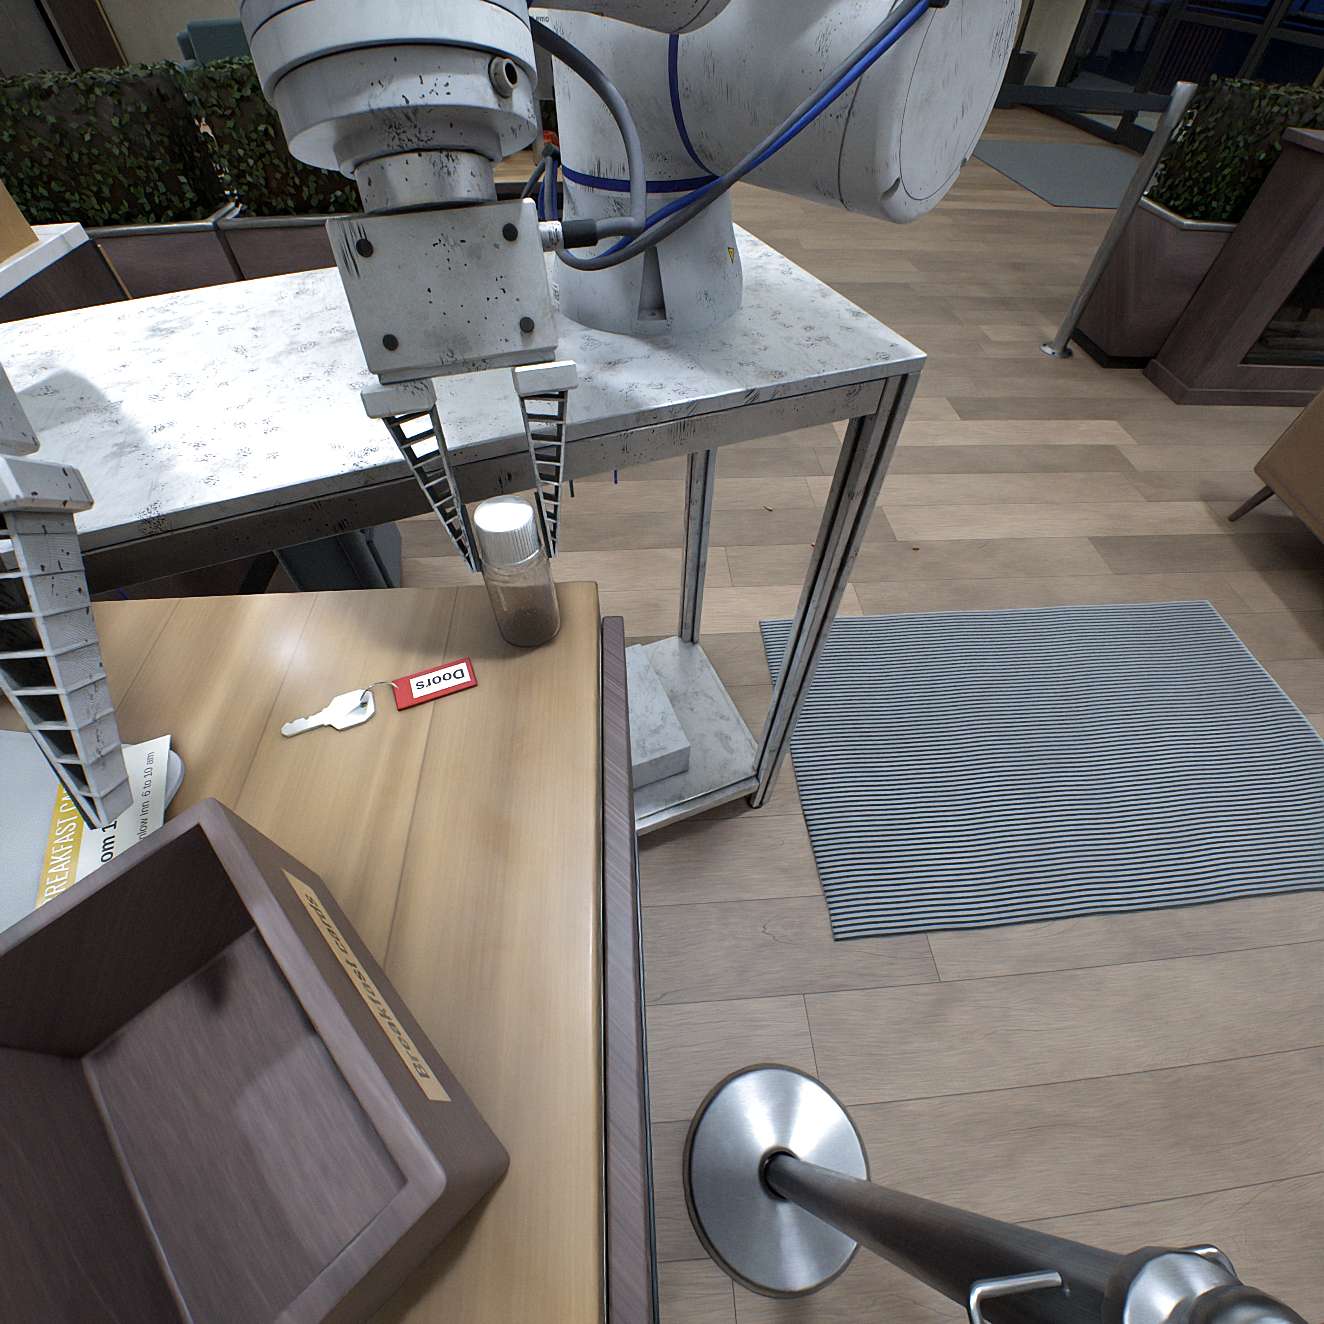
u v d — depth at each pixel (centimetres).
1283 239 202.3
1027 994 111.0
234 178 197.0
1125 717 149.5
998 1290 24.8
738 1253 86.0
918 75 32.3
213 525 42.0
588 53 42.9
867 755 142.1
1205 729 147.4
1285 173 199.1
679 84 39.7
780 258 69.9
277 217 202.9
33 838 27.6
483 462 46.6
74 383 50.9
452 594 38.3
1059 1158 95.5
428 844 28.2
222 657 34.9
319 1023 16.3
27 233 103.8
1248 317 221.5
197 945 23.1
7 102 173.7
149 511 39.8
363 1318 17.1
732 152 41.5
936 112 35.4
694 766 123.6
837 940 116.3
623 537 189.8
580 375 51.5
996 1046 105.7
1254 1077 102.0
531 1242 19.6
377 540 148.0
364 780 30.2
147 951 21.3
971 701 152.1
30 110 176.1
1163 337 254.7
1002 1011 109.2
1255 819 132.4
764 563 183.2
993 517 198.9
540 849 28.1
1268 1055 104.1
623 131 25.4
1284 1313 17.9
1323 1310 82.6
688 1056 104.7
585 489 204.9
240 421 46.8
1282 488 179.0
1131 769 140.3
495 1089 22.3
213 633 36.0
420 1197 14.0
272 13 17.3
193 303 61.3
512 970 24.9
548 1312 18.5
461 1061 22.8
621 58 41.4
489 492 48.8
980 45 34.7
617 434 49.3
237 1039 22.4
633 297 54.1
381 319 23.5
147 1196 19.4
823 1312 84.3
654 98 41.8
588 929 26.0
